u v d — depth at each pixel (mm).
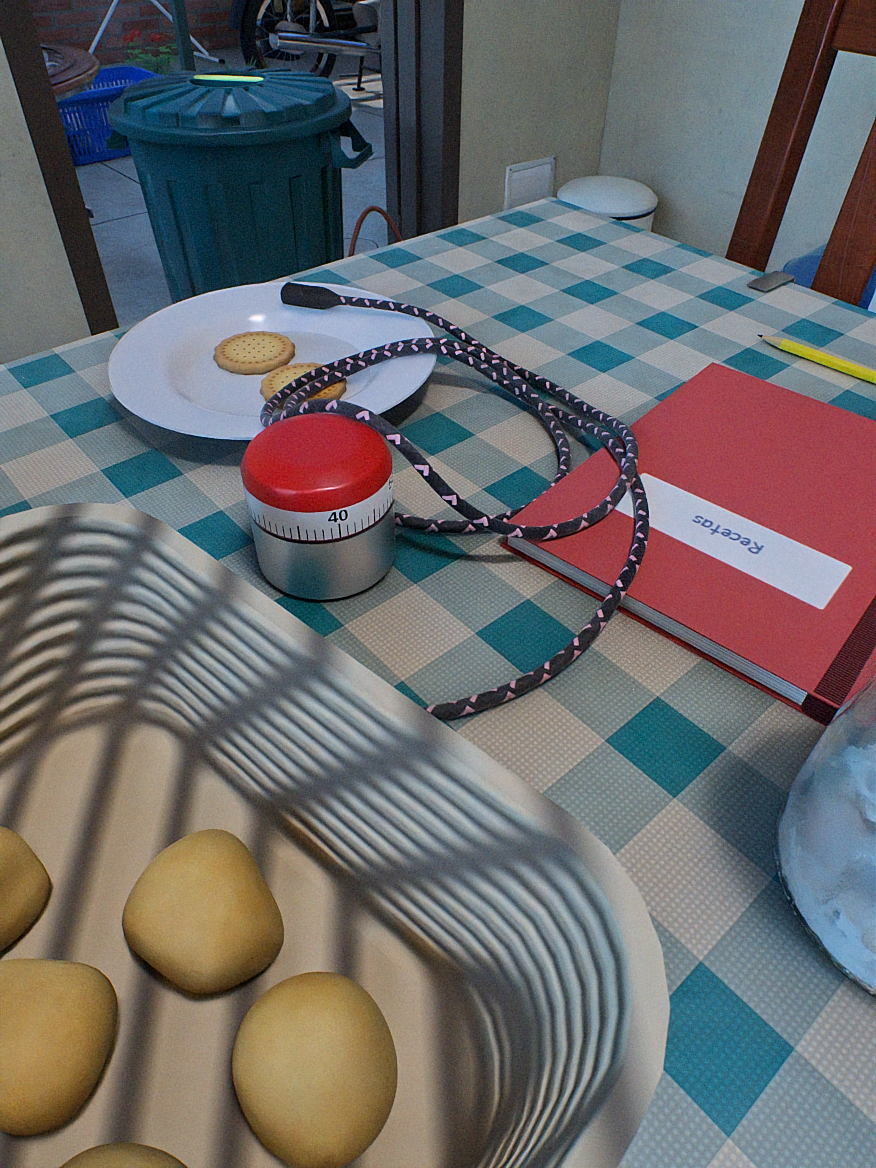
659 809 264
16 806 257
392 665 309
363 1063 182
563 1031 169
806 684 289
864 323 538
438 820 196
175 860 212
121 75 3440
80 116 3119
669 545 345
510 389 448
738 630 308
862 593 325
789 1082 205
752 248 696
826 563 338
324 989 190
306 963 222
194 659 251
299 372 455
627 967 151
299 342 494
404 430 431
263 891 215
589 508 364
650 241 643
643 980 148
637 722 290
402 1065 204
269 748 240
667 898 242
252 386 454
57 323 1419
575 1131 136
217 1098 198
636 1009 145
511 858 183
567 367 485
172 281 1748
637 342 511
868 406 457
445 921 210
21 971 193
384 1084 185
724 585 327
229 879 208
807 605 319
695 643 314
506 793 178
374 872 225
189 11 4890
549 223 670
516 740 284
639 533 342
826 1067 208
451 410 447
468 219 1940
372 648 315
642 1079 136
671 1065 208
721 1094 203
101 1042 190
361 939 228
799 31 604
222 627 232
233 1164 188
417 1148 191
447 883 203
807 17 596
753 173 671
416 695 298
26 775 266
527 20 1738
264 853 247
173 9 3319
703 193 1955
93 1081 188
